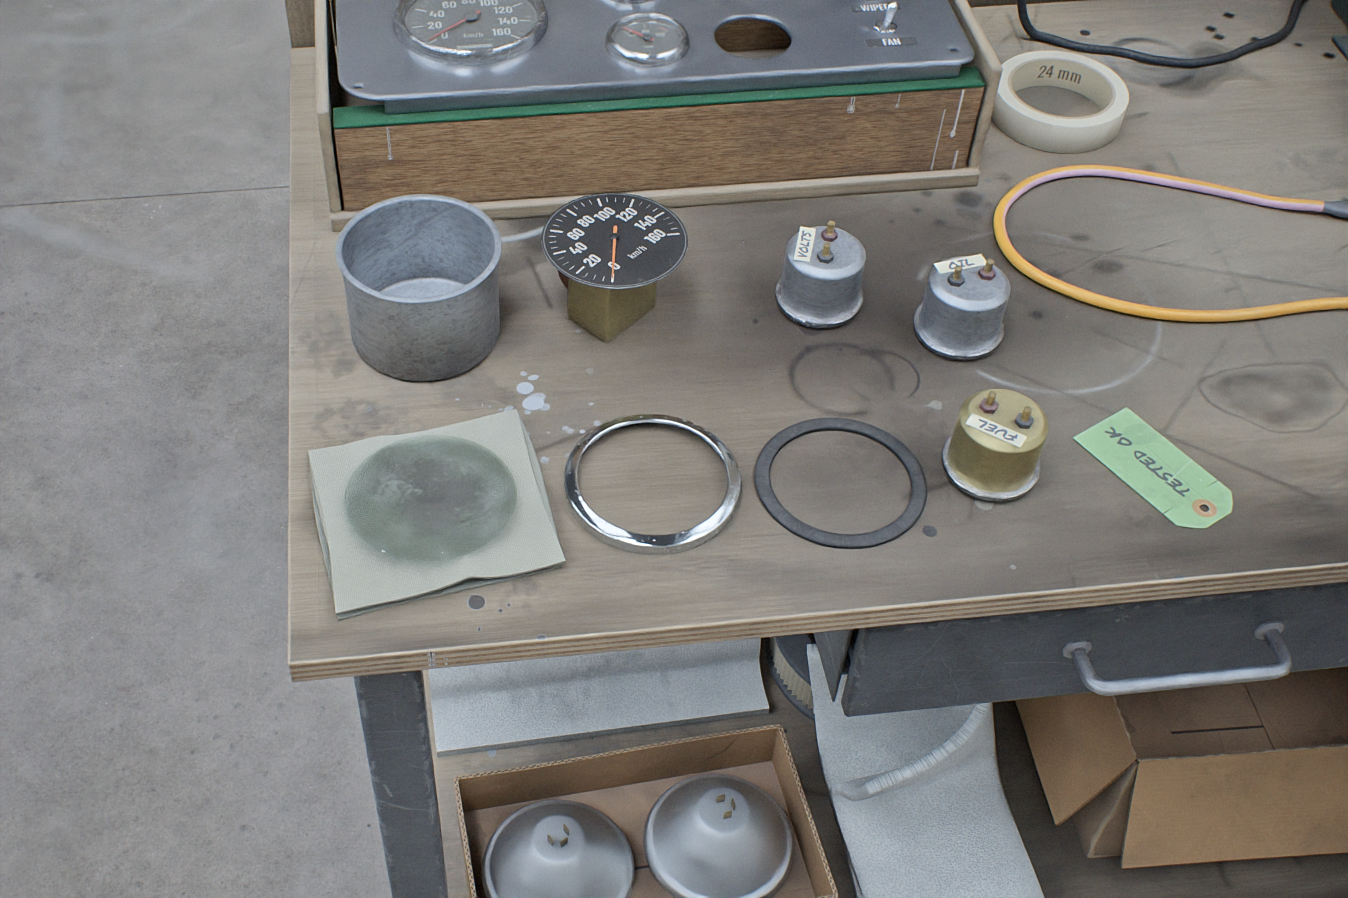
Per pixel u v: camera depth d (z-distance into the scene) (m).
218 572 1.986
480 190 1.079
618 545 0.892
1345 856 1.511
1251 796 1.405
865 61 1.056
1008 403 0.909
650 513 0.913
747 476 0.933
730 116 1.057
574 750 1.584
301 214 1.096
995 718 1.614
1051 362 1.001
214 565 1.994
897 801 1.520
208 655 1.900
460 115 1.034
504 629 0.855
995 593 0.875
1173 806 1.403
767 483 0.925
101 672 1.882
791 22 1.087
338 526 0.890
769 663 1.651
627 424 0.949
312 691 1.866
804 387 0.984
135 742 1.816
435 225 1.008
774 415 0.967
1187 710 1.618
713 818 1.432
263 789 1.776
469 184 1.074
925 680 0.997
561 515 0.911
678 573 0.883
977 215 1.101
